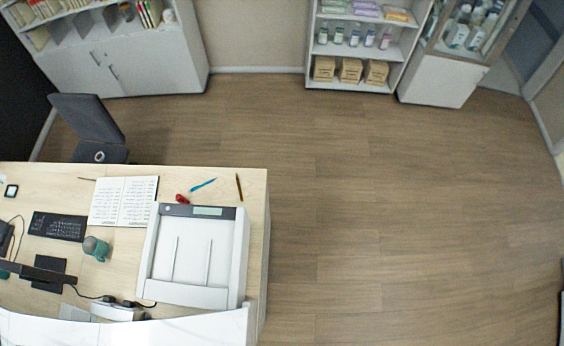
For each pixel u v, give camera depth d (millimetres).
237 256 805
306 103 2238
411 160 1954
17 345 525
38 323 567
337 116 2165
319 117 2167
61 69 1943
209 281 803
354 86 2194
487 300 1432
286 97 2277
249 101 2277
